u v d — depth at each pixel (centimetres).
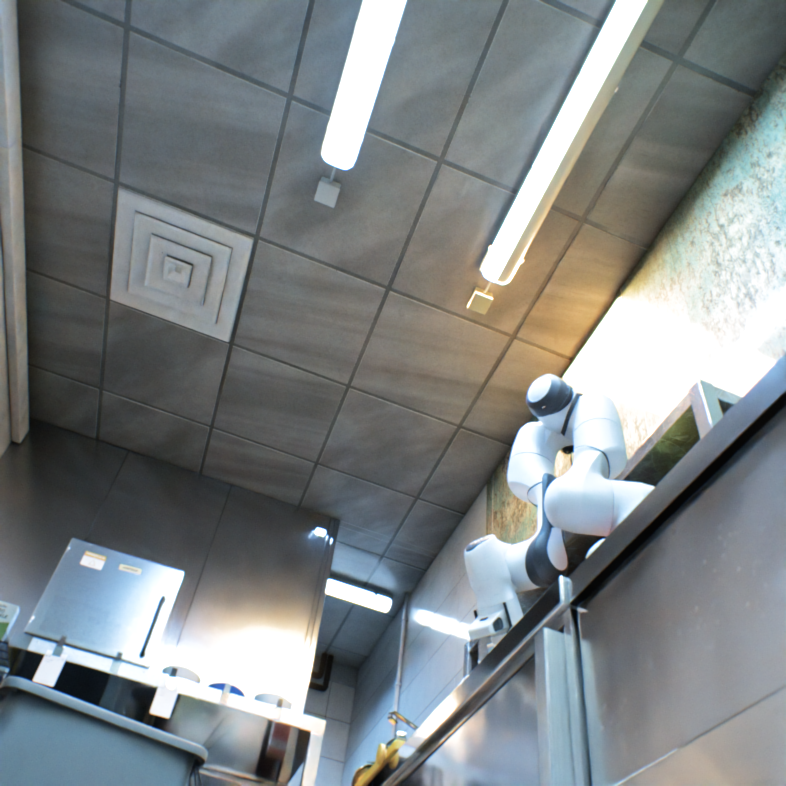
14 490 365.2
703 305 227.7
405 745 152.9
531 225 268.6
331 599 477.8
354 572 453.2
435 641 382.0
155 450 399.8
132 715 285.4
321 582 389.5
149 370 359.2
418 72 247.3
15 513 357.7
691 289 237.8
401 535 421.4
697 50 231.9
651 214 269.9
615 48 225.4
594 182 264.7
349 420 363.8
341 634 506.4
